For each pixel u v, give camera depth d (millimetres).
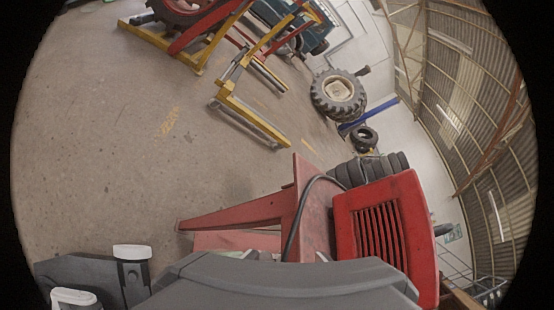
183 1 836
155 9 679
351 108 3381
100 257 290
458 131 2409
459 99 2155
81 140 390
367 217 170
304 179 210
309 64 6697
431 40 2165
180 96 1034
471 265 1448
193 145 1009
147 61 832
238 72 1309
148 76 829
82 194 354
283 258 142
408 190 141
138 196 619
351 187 2183
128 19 598
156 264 549
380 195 168
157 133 816
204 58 1137
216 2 791
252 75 2053
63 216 224
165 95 926
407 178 146
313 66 6767
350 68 6499
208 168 1043
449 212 3119
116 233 452
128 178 600
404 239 125
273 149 1726
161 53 959
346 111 3394
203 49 1346
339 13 4157
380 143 6848
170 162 838
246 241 829
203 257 55
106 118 540
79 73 336
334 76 3576
